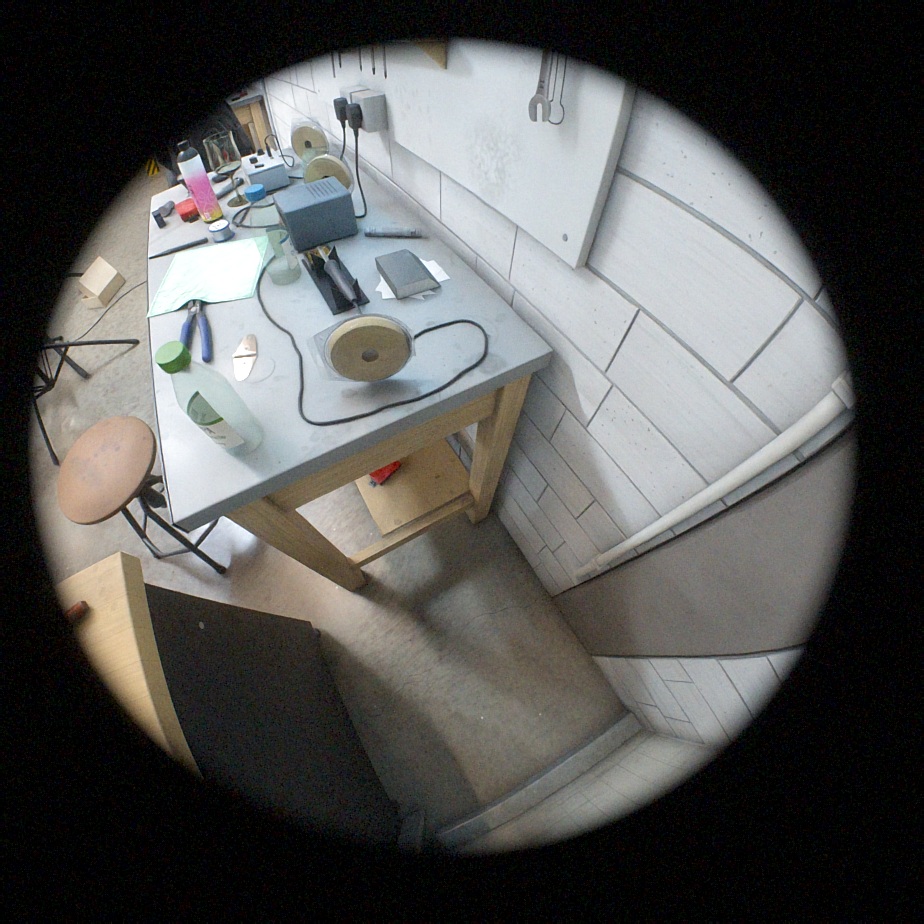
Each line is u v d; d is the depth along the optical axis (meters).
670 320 0.384
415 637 1.121
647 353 0.435
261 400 0.522
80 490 0.807
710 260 0.312
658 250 0.356
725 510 0.443
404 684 1.053
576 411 0.623
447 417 0.628
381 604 1.172
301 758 0.589
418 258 0.683
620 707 1.005
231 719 0.473
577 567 0.898
